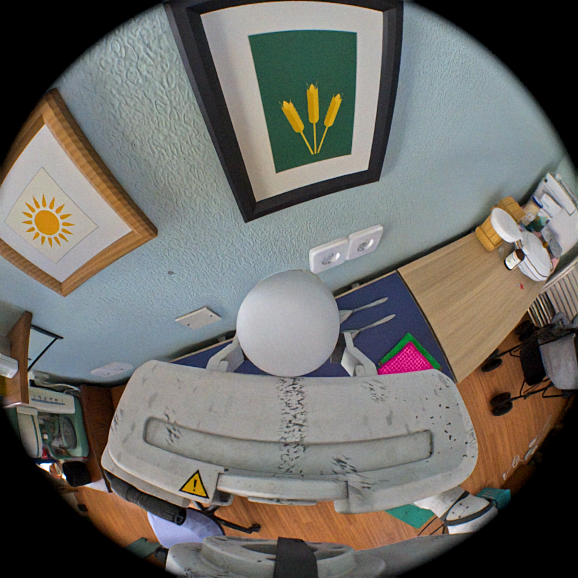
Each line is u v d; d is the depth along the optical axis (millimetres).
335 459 69
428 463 56
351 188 276
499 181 391
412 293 545
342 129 180
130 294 282
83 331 295
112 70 58
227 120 136
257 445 76
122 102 86
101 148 107
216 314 450
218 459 68
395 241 479
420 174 288
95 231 162
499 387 895
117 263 221
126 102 88
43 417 322
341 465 66
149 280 277
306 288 99
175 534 415
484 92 132
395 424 78
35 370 307
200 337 540
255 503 829
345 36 86
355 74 124
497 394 878
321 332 95
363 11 60
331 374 480
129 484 52
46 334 233
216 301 409
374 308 539
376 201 320
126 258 223
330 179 239
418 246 571
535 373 655
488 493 485
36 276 137
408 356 446
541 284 460
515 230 337
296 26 75
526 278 488
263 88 123
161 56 70
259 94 127
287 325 94
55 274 164
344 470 64
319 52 100
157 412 82
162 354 551
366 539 597
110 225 168
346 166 229
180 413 84
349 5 55
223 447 74
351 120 172
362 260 501
